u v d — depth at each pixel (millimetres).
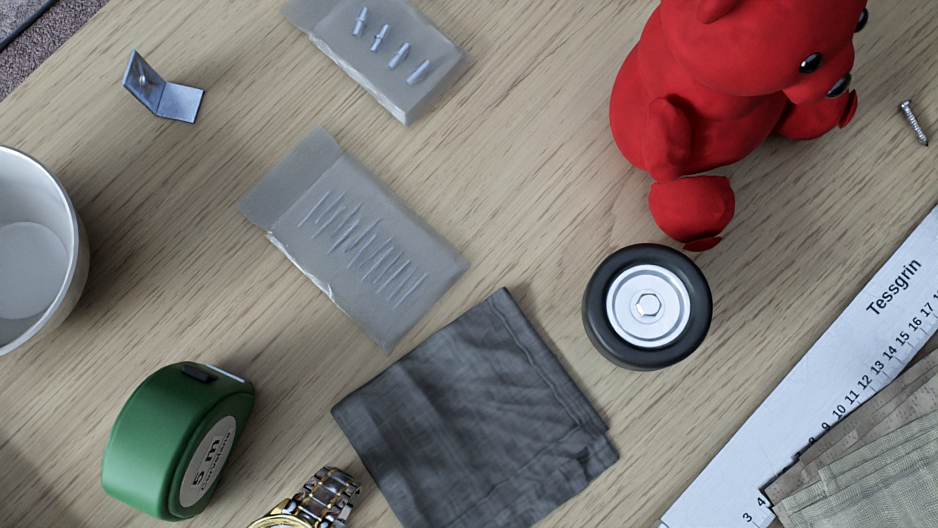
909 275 414
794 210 429
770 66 304
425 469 408
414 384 414
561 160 439
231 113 450
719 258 426
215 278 434
